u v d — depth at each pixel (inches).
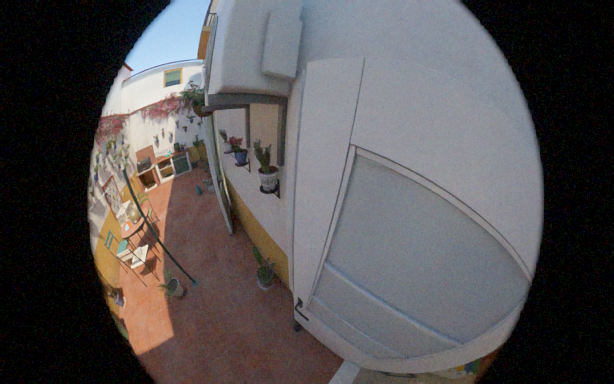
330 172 9.01
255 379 23.49
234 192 74.63
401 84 4.15
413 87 3.85
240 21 5.34
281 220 36.22
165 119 89.64
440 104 3.32
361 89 5.53
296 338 43.23
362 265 20.95
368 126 6.20
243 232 88.11
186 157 135.17
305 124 8.83
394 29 5.83
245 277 62.51
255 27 6.92
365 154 7.04
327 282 16.06
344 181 8.66
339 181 8.79
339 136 7.55
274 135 25.57
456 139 3.37
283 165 26.41
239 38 6.74
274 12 6.07
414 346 9.09
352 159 7.72
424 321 7.51
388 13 4.89
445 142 3.82
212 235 77.96
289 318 50.64
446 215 9.70
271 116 24.18
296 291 25.35
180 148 122.84
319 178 9.86
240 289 56.09
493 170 2.19
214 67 9.55
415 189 11.76
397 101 4.67
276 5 6.02
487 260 5.68
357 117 6.38
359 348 19.67
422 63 6.20
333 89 6.47
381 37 7.23
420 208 11.87
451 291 5.32
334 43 10.65
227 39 5.96
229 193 93.09
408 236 13.80
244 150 37.62
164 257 47.90
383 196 14.84
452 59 3.72
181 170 134.60
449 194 4.42
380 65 4.30
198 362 17.88
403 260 15.10
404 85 4.08
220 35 6.24
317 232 12.36
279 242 43.86
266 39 8.43
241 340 35.96
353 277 12.24
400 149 5.54
